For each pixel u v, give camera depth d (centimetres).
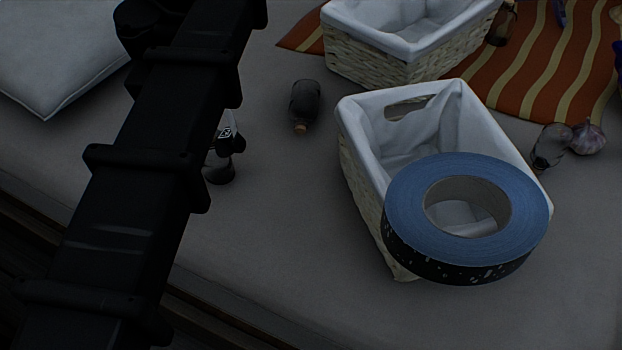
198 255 73.6
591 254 71.1
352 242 73.4
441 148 76.2
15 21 85.3
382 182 62.0
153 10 47.4
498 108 87.0
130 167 28.9
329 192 78.2
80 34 83.9
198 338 100.8
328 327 68.1
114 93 91.1
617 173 79.1
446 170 57.0
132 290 25.0
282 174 80.3
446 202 74.5
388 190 55.6
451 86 71.1
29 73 81.4
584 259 70.7
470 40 89.5
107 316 23.9
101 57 85.0
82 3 86.9
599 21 100.8
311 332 70.0
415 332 65.5
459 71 92.2
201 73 33.6
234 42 37.0
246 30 39.5
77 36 83.7
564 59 94.0
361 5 85.9
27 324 23.6
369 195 68.6
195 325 89.3
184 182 29.5
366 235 74.0
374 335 66.2
